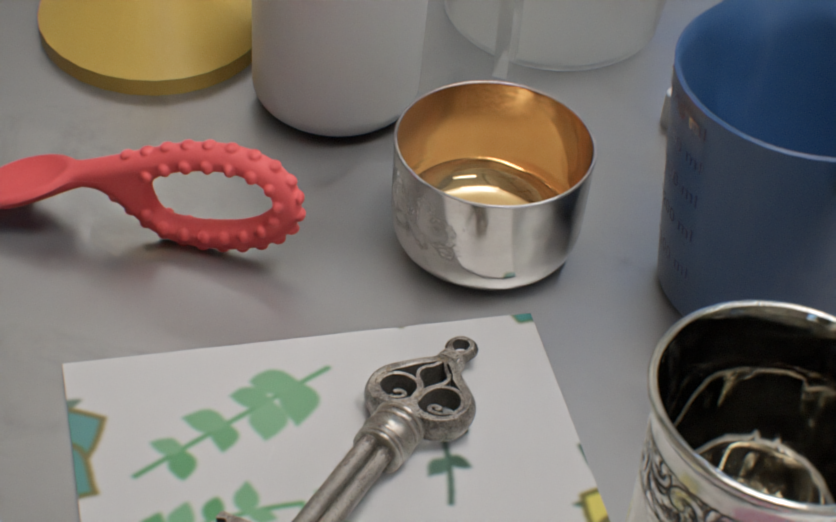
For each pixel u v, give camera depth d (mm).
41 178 713
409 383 648
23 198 697
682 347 530
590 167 682
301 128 759
